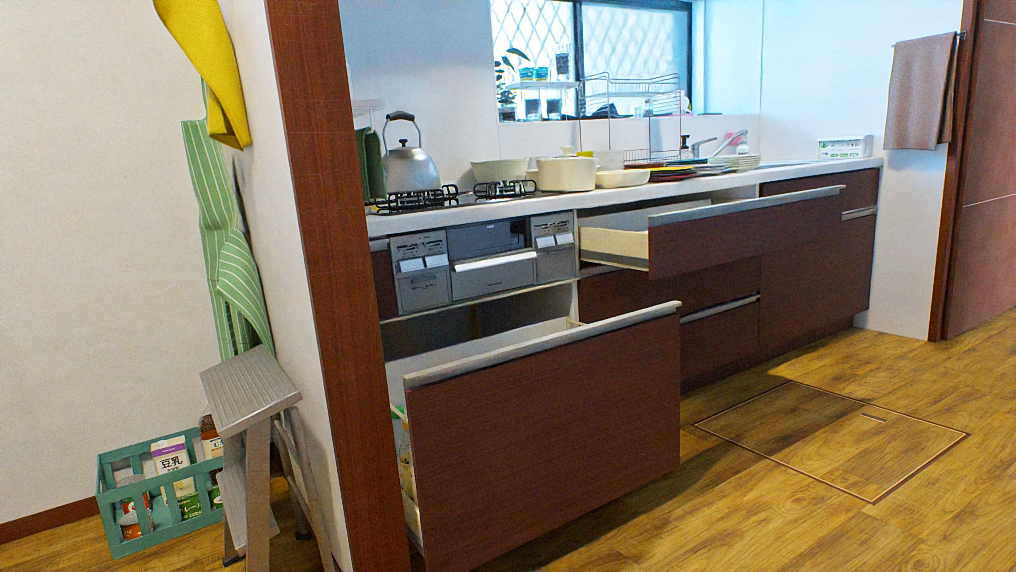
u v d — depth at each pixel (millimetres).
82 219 1620
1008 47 2477
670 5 3282
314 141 988
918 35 2466
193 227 1772
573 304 1837
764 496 1598
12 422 1609
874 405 2075
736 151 2933
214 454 1769
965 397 2084
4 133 1502
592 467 1398
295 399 1119
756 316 2350
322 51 971
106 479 1728
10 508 1638
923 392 2149
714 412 2116
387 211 1532
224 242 1593
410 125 2092
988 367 2324
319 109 984
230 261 1455
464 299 1609
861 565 1316
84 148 1596
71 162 1586
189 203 1755
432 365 1613
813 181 2413
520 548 1461
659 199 2676
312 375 1196
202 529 1638
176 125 1704
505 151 2323
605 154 2129
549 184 1800
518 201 1630
